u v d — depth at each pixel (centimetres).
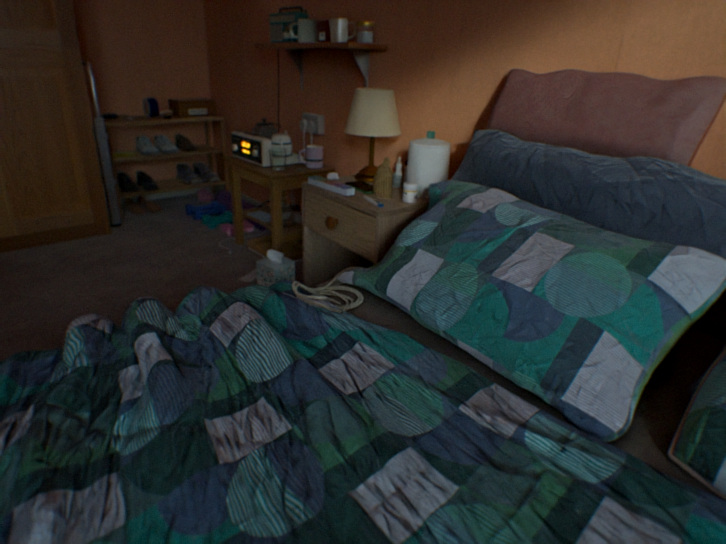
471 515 56.4
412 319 106.6
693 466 66.6
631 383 77.2
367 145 203.9
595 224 105.6
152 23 283.9
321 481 59.8
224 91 301.9
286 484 59.2
